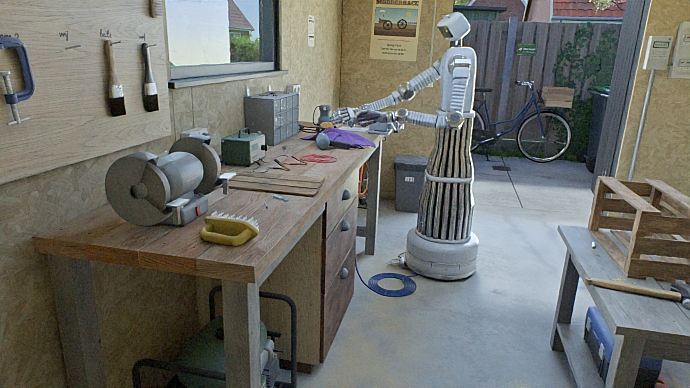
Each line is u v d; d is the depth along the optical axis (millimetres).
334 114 2904
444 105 2808
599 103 5939
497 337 2437
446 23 2681
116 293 1594
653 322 1457
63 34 1251
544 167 6141
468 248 2968
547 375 2161
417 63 4206
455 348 2335
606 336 1911
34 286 1265
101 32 1382
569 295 2247
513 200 4719
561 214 4351
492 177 5563
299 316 2032
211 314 1995
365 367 2173
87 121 1363
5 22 1089
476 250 3034
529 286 2983
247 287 1146
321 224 1892
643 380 1826
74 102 1309
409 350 2307
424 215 3010
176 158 1333
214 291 1959
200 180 1407
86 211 1424
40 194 1256
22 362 1251
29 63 1133
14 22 1110
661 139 3941
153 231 1291
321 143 2358
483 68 6556
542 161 6370
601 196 2124
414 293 2849
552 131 6583
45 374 1330
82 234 1257
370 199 3241
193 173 1359
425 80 3016
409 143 4419
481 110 6748
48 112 1228
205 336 1709
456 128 2608
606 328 1965
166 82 1717
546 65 6370
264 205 1532
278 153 2277
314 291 1982
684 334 1399
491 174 5697
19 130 1150
